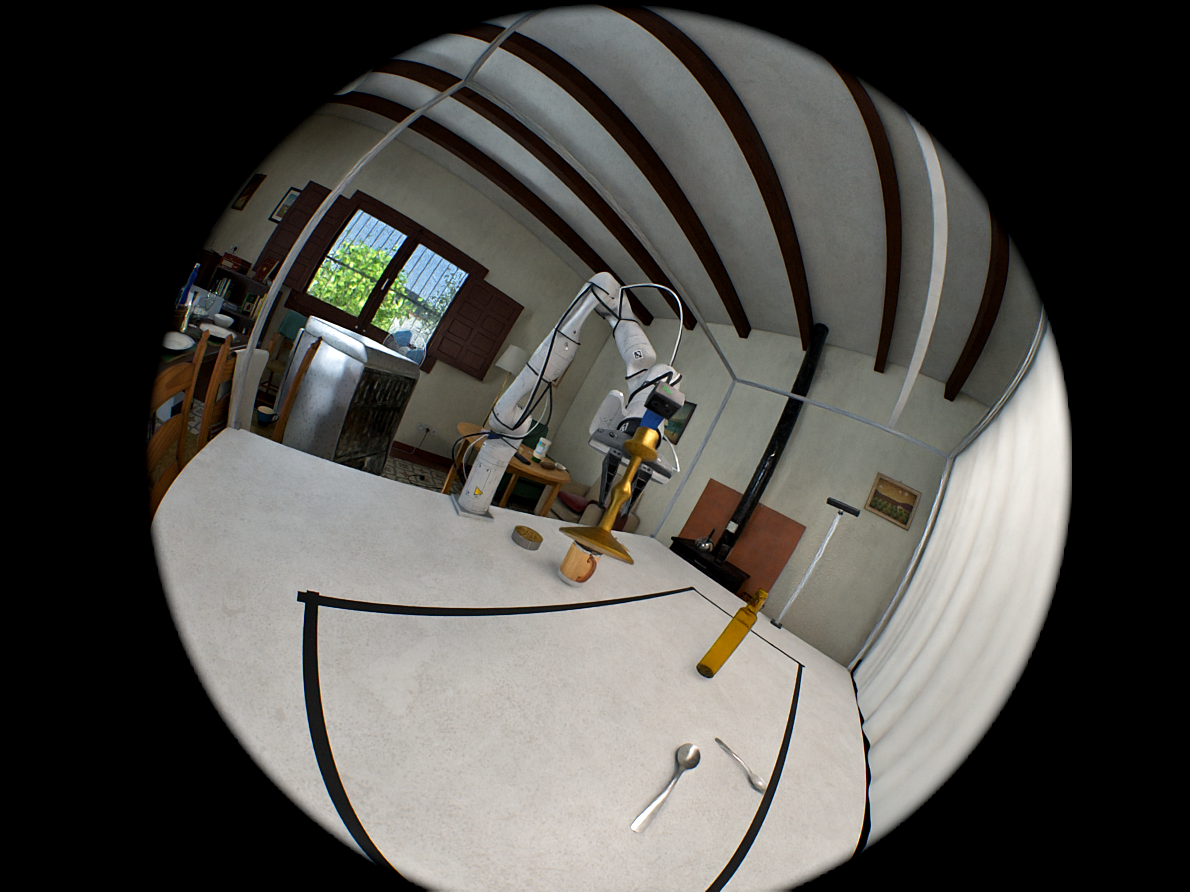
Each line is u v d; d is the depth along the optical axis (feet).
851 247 3.459
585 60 1.592
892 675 1.576
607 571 2.946
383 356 4.257
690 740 1.095
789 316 6.743
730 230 5.036
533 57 1.347
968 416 3.669
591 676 1.365
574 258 9.381
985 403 3.233
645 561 3.891
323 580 0.897
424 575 1.436
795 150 2.274
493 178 5.355
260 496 0.908
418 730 0.611
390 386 4.888
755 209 4.083
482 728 0.769
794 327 7.044
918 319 3.580
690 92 1.980
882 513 4.955
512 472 5.730
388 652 0.841
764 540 6.664
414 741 0.559
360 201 4.314
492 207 7.181
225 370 0.853
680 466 8.838
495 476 2.521
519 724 0.871
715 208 4.608
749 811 0.618
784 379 7.399
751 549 6.805
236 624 0.346
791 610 5.733
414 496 2.202
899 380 5.183
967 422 3.685
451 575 1.590
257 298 3.136
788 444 6.938
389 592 1.145
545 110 3.057
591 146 3.993
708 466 8.260
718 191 4.100
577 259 9.376
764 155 2.601
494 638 1.302
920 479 4.479
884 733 1.019
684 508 8.367
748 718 1.387
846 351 6.307
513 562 2.169
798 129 1.822
